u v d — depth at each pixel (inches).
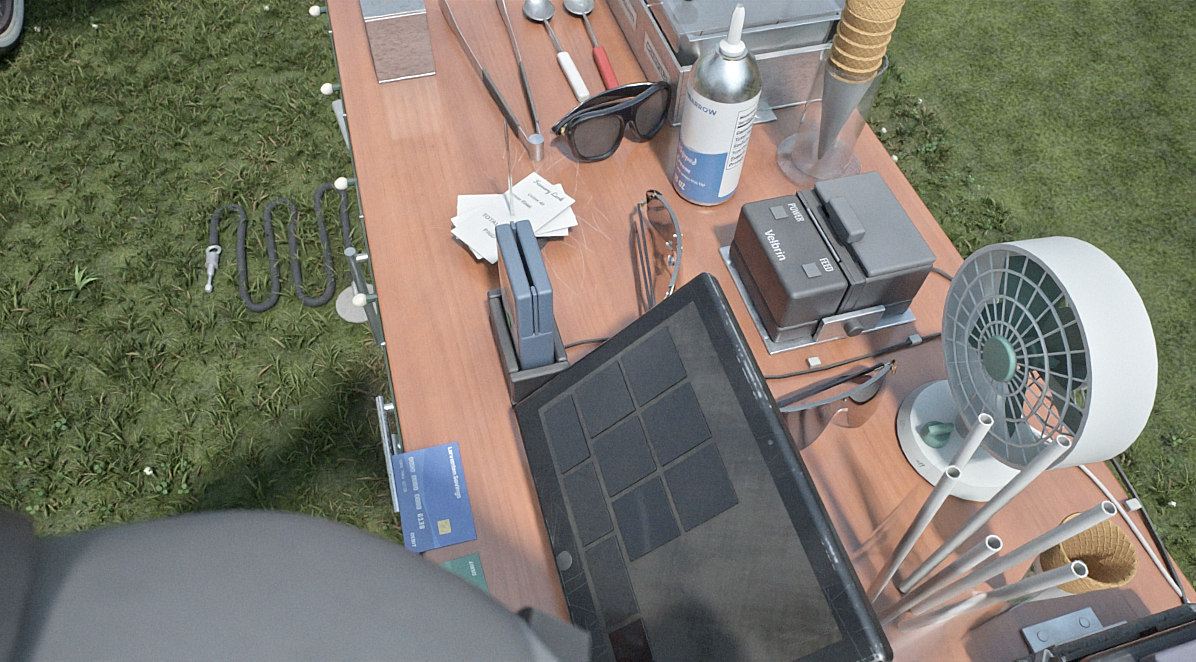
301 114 78.32
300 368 61.22
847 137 34.29
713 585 18.21
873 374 27.50
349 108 34.76
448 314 28.63
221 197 71.72
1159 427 60.55
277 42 85.24
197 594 4.12
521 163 33.00
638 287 29.46
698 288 20.81
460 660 4.69
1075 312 18.78
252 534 4.94
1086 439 19.25
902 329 28.60
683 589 18.66
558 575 21.23
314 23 87.23
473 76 36.12
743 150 29.85
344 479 57.08
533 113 33.53
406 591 5.06
